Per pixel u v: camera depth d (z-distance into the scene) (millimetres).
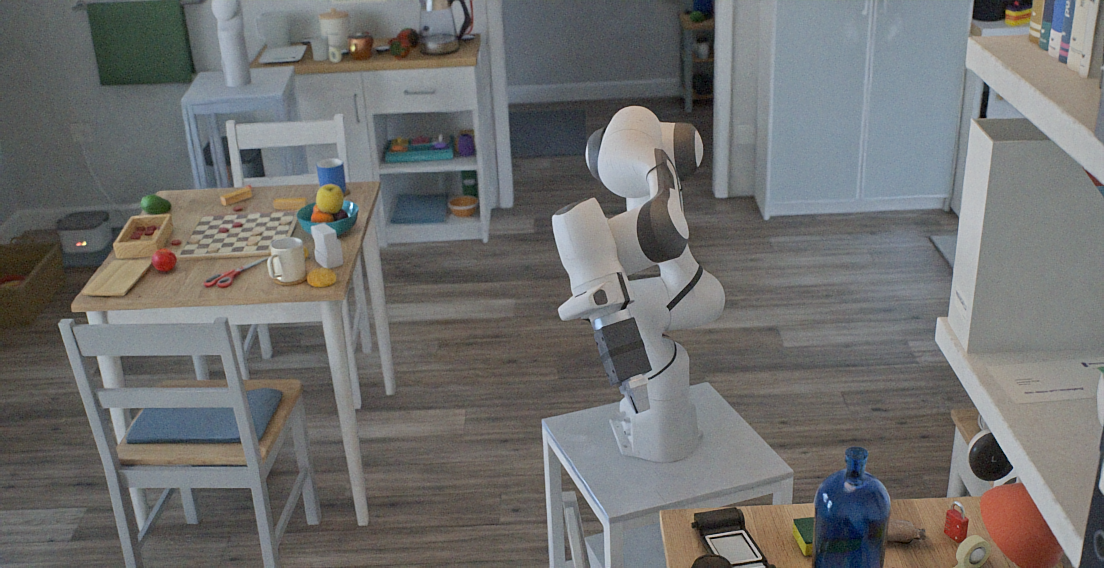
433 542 3344
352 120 4918
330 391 4113
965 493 2847
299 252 3104
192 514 3455
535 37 6795
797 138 5076
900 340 4237
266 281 3150
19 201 5523
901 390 3939
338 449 3788
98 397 2832
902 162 5124
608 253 1863
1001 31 4756
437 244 5188
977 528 2093
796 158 5116
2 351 4493
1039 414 1559
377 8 5132
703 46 6505
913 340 4233
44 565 3332
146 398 2824
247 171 5038
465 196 5282
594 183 5746
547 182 5788
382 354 3997
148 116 5343
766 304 4535
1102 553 1271
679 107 6733
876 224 5153
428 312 4612
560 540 2843
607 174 2102
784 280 4710
